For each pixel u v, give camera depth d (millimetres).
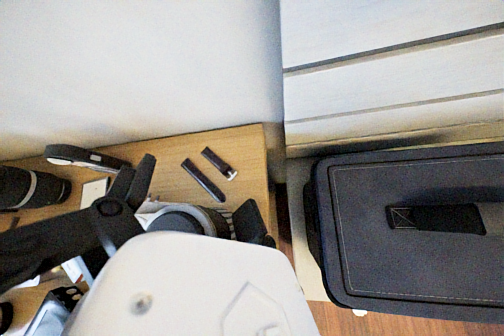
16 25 134
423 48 147
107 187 328
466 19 123
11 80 187
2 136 309
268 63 180
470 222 163
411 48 150
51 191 316
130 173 88
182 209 144
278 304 72
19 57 161
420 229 190
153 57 167
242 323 55
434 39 146
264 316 63
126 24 137
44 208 357
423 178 212
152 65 176
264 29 146
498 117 272
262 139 285
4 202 269
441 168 210
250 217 145
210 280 57
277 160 540
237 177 277
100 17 131
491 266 178
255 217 141
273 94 228
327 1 108
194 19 136
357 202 223
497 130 323
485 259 181
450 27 128
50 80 189
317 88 187
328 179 238
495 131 327
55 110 242
